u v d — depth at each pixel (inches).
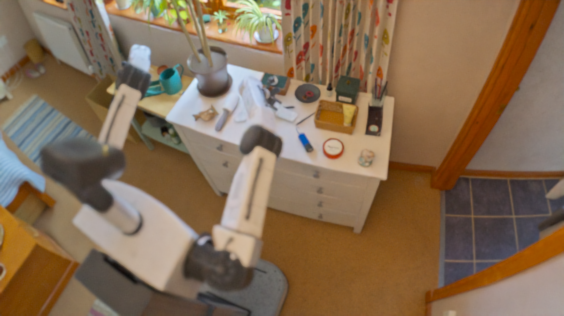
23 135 64.46
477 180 75.38
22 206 41.09
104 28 69.53
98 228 17.01
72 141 15.19
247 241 20.79
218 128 47.13
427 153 74.20
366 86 60.48
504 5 48.35
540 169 71.85
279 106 53.52
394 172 78.91
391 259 56.36
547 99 57.28
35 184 43.61
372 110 54.76
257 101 37.34
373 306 45.87
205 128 48.04
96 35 72.08
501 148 68.58
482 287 29.85
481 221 63.81
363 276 52.53
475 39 53.00
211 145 50.47
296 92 57.03
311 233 61.93
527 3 41.78
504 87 49.74
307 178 49.00
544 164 70.27
